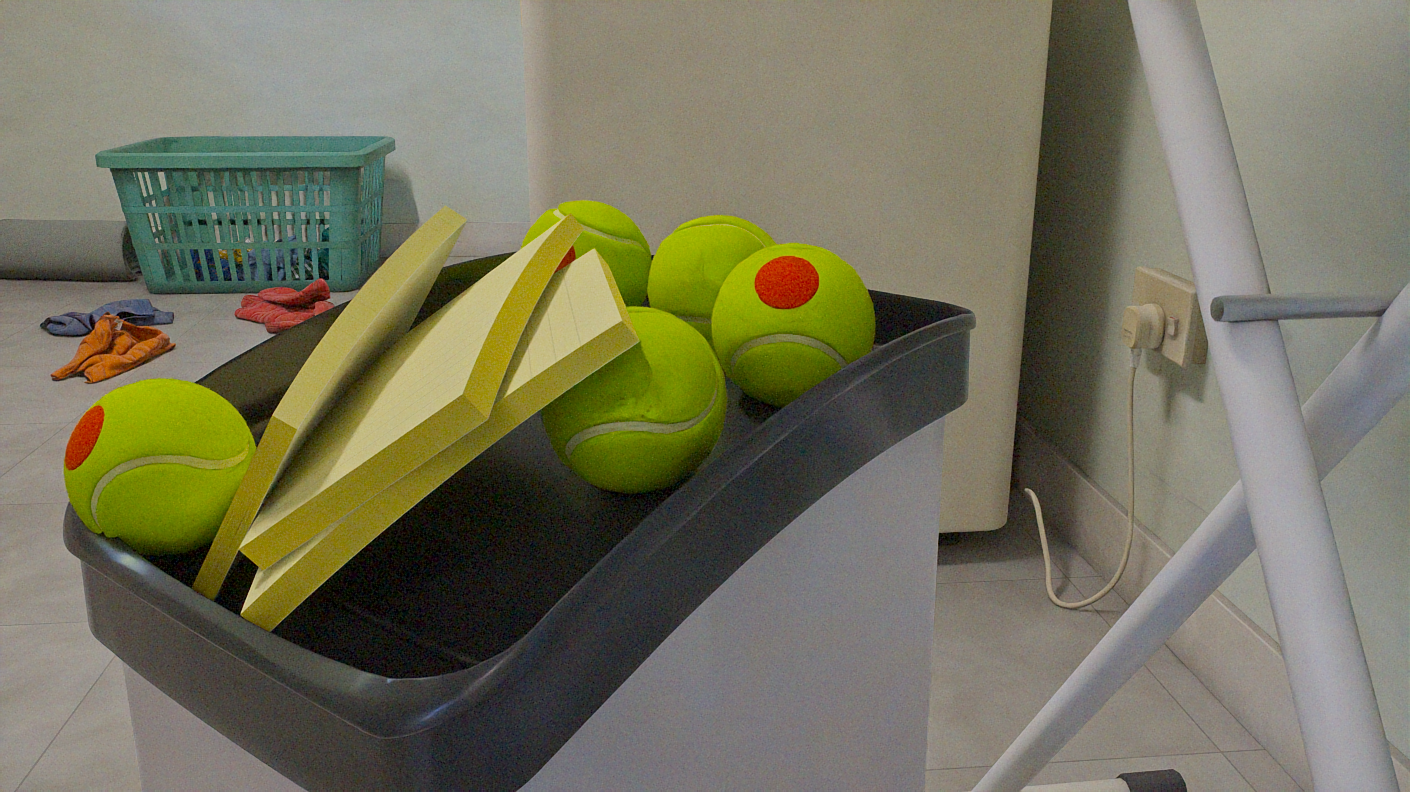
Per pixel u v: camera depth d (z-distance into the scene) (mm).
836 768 496
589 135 1147
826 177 1184
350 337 405
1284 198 965
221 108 2936
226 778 417
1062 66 1403
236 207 2580
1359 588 884
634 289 571
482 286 451
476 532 424
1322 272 918
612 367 390
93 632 445
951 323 481
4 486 1551
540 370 360
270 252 2627
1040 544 1390
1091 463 1352
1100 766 973
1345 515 898
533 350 382
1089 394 1352
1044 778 957
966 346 506
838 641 477
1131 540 1195
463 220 487
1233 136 1039
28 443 1710
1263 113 992
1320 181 918
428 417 346
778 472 402
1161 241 1173
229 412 444
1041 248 1483
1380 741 381
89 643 1159
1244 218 442
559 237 452
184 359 2140
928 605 544
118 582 407
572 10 1111
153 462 415
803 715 465
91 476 414
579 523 414
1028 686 1090
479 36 2949
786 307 446
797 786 472
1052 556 1358
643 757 388
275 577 370
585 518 416
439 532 429
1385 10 838
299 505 368
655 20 1121
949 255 1222
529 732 331
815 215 1194
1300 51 939
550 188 1160
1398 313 419
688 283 514
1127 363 1255
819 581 456
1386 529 852
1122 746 1000
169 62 2892
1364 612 879
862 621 491
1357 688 385
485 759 326
